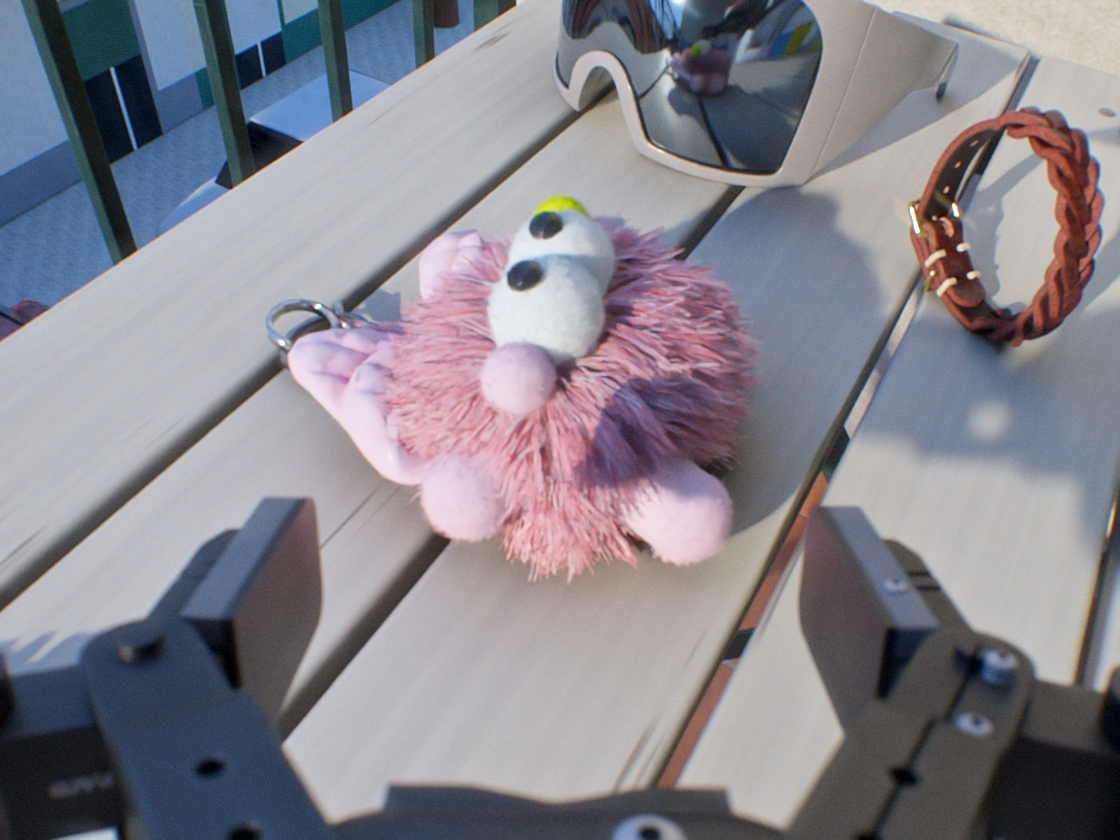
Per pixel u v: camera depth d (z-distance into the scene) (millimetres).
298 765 196
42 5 486
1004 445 271
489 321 227
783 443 266
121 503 244
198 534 233
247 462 249
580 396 216
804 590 148
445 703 207
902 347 298
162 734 81
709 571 235
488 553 235
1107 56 703
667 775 938
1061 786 99
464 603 224
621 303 230
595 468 211
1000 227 347
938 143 385
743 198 348
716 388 233
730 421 249
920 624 111
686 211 340
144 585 222
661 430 216
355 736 201
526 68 405
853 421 1049
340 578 227
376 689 208
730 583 233
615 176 352
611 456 209
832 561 133
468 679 211
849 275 321
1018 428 276
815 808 74
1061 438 275
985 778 78
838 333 300
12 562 224
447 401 214
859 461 263
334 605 222
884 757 80
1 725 97
